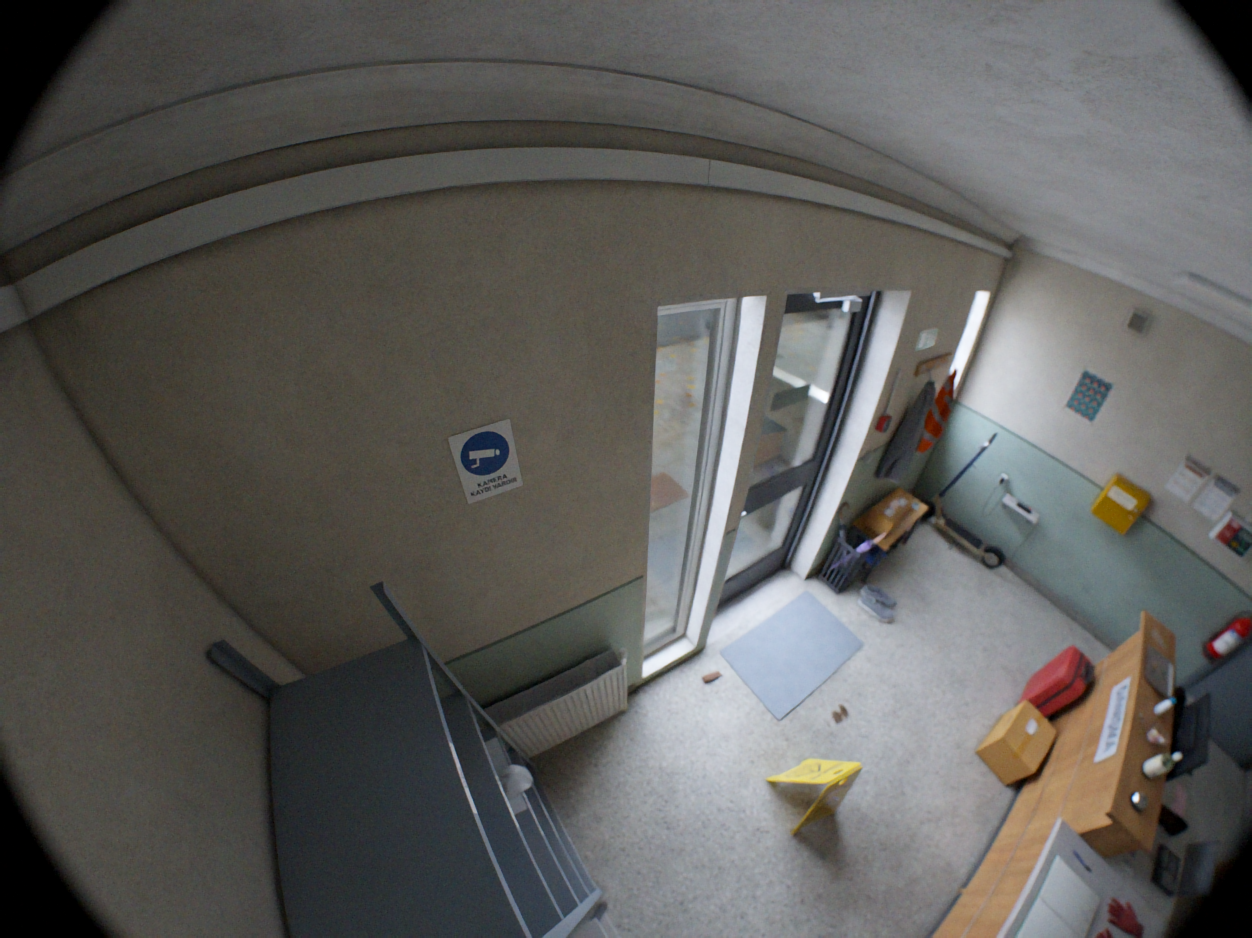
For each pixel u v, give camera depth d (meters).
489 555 1.074
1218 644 1.186
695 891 1.351
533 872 0.703
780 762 1.871
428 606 1.044
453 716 1.021
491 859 0.508
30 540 0.210
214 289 0.419
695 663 2.404
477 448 0.880
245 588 0.684
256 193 0.370
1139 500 1.725
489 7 0.267
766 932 1.167
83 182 0.197
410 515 0.868
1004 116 0.371
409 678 0.779
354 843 0.479
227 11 0.131
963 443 3.070
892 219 1.178
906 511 2.783
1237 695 1.035
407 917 0.399
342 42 0.260
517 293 0.742
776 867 1.418
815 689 2.220
